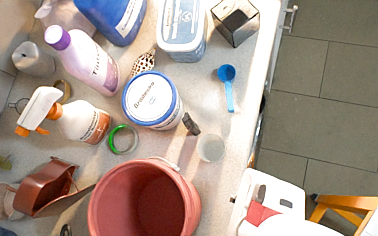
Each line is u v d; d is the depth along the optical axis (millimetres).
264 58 745
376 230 683
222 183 702
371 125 1515
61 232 694
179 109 711
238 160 706
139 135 762
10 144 823
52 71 838
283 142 1574
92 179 761
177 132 746
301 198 466
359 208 808
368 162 1483
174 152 737
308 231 348
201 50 736
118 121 780
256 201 462
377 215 689
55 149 796
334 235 332
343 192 1476
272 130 1596
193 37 686
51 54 858
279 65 1659
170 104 653
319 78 1607
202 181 711
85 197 754
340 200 1022
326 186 1495
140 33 820
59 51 610
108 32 743
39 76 835
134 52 812
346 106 1554
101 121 733
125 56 814
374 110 1527
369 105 1535
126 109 669
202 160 721
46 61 819
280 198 455
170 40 695
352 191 1470
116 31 743
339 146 1522
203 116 743
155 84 669
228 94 717
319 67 1618
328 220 1463
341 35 1632
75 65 631
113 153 765
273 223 411
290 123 1587
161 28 705
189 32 690
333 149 1524
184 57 741
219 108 740
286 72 1644
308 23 1678
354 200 885
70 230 695
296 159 1545
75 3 658
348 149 1511
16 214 729
